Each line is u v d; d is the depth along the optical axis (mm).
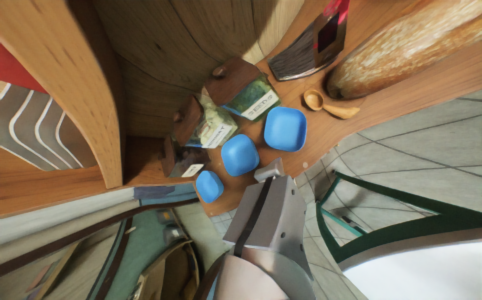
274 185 112
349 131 186
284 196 92
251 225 89
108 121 108
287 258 60
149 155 372
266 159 321
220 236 1482
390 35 146
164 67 215
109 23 172
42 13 70
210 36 207
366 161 622
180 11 178
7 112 138
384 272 267
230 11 199
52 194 199
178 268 1797
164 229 1797
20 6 69
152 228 1837
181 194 1517
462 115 546
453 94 155
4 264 636
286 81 279
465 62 157
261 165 329
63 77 83
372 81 156
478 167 532
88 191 210
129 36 179
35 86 102
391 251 260
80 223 725
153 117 341
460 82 155
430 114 565
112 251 1535
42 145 146
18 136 135
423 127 567
